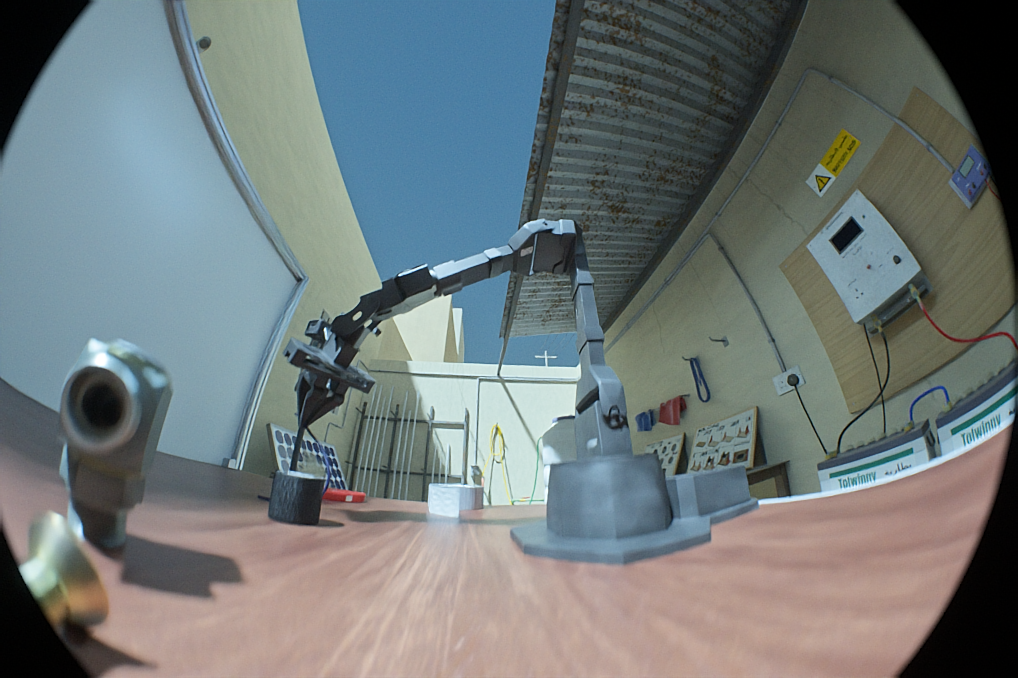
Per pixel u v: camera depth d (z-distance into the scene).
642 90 0.835
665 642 0.053
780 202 0.798
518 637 0.072
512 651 0.063
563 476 0.241
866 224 0.374
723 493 0.220
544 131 1.024
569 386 3.355
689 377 1.470
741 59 0.613
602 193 1.340
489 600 0.106
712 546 0.137
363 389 0.401
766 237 0.910
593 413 0.268
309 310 1.970
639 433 1.959
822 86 0.382
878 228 0.332
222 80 0.684
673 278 1.638
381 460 2.739
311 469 1.558
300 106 1.366
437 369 3.351
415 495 2.589
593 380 0.285
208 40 0.406
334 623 0.066
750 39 0.506
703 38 0.584
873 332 0.416
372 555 0.162
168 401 0.089
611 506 0.198
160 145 0.259
